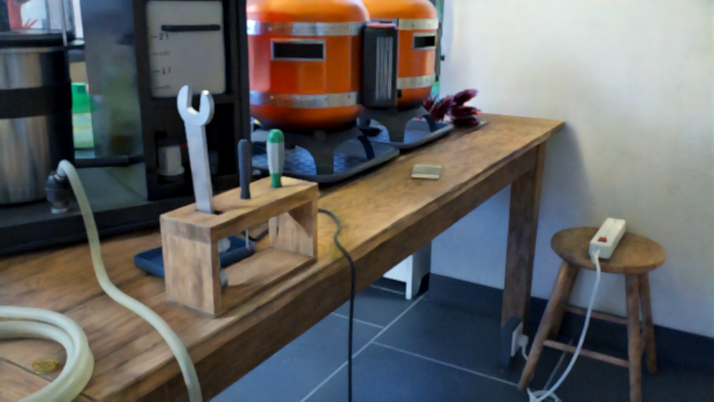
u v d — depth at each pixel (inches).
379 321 96.51
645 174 82.83
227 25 43.24
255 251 40.00
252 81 54.69
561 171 88.08
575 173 87.20
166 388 29.95
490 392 79.45
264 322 36.34
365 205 49.17
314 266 37.89
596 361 86.63
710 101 77.22
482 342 91.01
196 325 30.92
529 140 72.83
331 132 56.59
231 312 32.24
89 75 49.10
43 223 39.00
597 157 85.27
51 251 39.53
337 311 99.40
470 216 96.44
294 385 80.30
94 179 47.65
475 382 81.48
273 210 34.22
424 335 92.68
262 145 64.27
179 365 28.69
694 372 84.38
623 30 80.03
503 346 83.55
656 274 85.17
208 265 30.79
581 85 84.07
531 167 80.36
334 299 42.81
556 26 83.82
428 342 90.81
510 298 88.51
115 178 47.98
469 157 64.59
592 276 89.48
